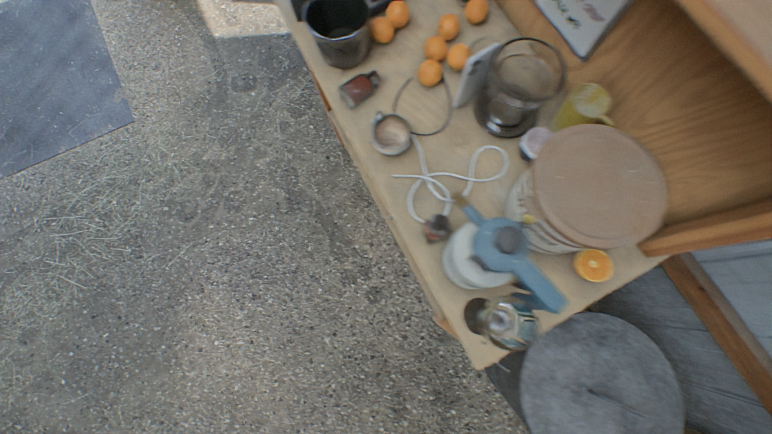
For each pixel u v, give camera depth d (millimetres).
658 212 502
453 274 584
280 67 1814
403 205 707
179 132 1715
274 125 1721
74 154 1687
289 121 1727
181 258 1546
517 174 723
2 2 1939
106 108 1751
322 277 1520
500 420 1366
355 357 1432
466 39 816
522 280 446
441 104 769
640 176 521
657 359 872
